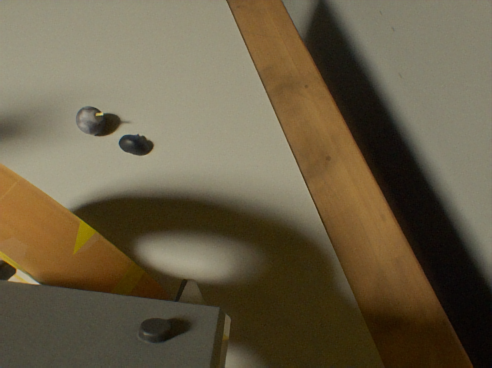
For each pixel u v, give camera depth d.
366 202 0.251
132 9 0.321
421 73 0.368
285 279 0.226
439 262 0.413
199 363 0.079
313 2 0.537
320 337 0.213
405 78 0.392
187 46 0.305
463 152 0.342
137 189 0.249
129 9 0.321
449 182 0.368
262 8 0.328
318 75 0.298
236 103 0.282
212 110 0.278
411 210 0.438
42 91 0.281
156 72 0.292
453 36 0.321
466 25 0.306
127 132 0.268
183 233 0.237
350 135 0.275
